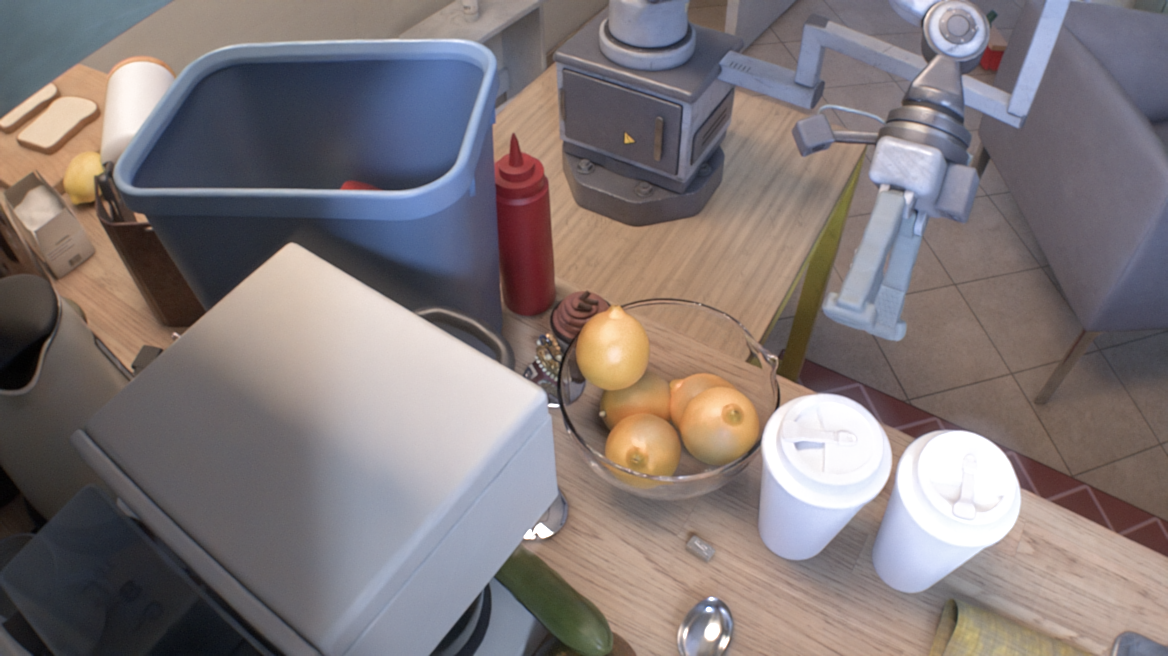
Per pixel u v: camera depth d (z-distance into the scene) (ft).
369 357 1.330
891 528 1.947
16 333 1.743
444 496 1.174
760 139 4.085
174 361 1.322
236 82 2.112
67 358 1.833
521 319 2.712
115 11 0.511
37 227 2.883
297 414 1.259
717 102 3.460
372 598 1.087
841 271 6.951
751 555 2.187
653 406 2.273
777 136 4.103
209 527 1.131
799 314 5.161
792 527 1.982
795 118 4.204
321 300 1.407
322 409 1.265
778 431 1.901
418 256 1.810
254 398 1.276
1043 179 5.622
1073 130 5.157
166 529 1.126
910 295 6.782
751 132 4.121
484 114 1.842
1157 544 5.236
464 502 1.207
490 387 1.294
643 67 3.217
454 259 1.886
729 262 3.538
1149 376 6.223
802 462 1.822
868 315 1.688
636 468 2.091
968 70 1.836
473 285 2.040
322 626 1.046
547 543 2.214
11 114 3.420
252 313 1.389
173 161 1.960
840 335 6.507
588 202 3.701
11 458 1.843
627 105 3.333
